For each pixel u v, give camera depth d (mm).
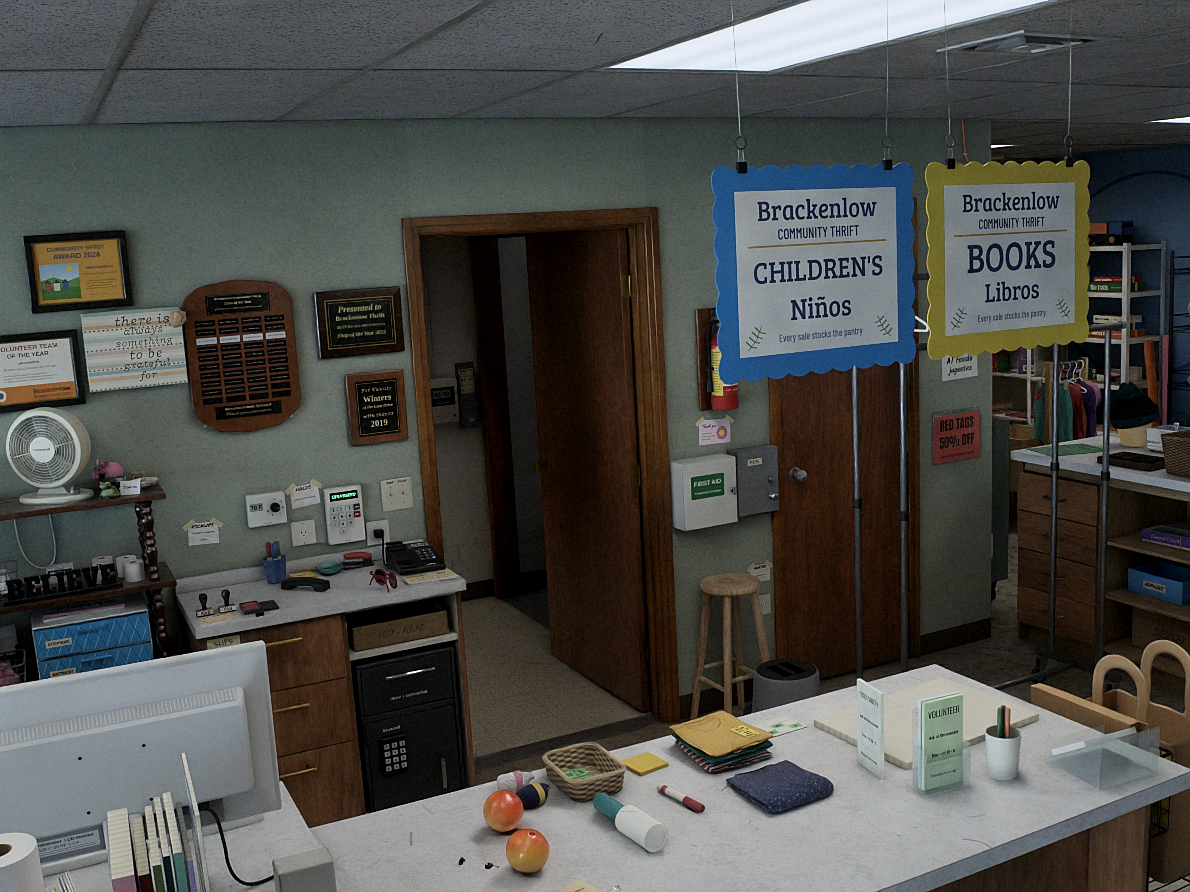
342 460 4170
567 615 5579
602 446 5032
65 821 1899
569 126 4385
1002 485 6083
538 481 6914
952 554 5529
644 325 4662
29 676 3686
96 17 2116
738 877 2111
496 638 6116
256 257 3946
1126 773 2406
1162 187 8055
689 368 4754
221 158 3852
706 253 4719
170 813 1742
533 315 5483
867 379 5166
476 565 6809
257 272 3954
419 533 4335
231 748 1996
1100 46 3146
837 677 5315
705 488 4739
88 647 3588
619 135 4481
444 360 6559
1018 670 5263
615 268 4730
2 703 1852
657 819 2344
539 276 5371
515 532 6781
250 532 4059
